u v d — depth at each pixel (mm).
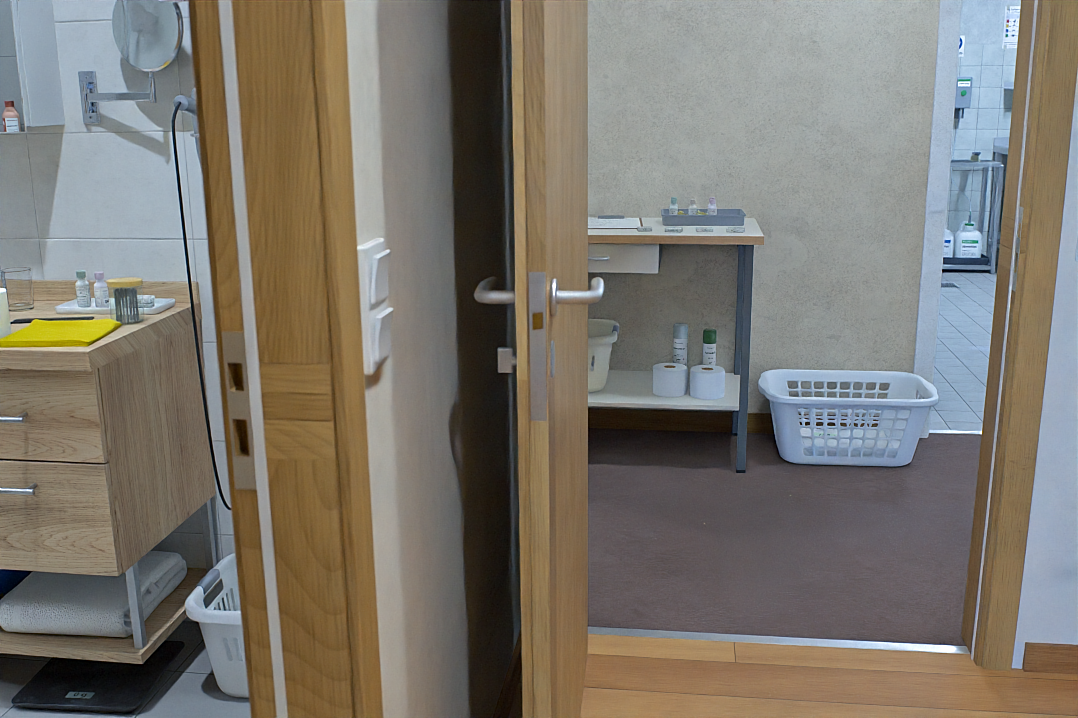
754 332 4130
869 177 3925
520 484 1468
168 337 2393
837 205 3967
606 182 4068
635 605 2822
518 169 1361
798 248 4026
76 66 2434
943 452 3960
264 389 1157
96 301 2437
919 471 3768
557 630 1665
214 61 1075
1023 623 2449
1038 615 2439
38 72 2361
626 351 4221
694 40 3894
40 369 2080
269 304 1132
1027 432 2326
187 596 2561
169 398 2404
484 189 1981
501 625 2286
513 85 1336
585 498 2388
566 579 1842
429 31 1535
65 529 2189
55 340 2096
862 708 2333
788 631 2673
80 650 2317
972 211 8034
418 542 1543
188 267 2222
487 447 2073
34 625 2349
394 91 1361
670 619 2744
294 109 1076
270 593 1216
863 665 2508
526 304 1404
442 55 1620
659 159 4018
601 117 4010
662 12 3885
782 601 2830
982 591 2459
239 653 2571
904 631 2661
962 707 2327
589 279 4171
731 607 2802
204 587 2427
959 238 7810
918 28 3774
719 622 2724
